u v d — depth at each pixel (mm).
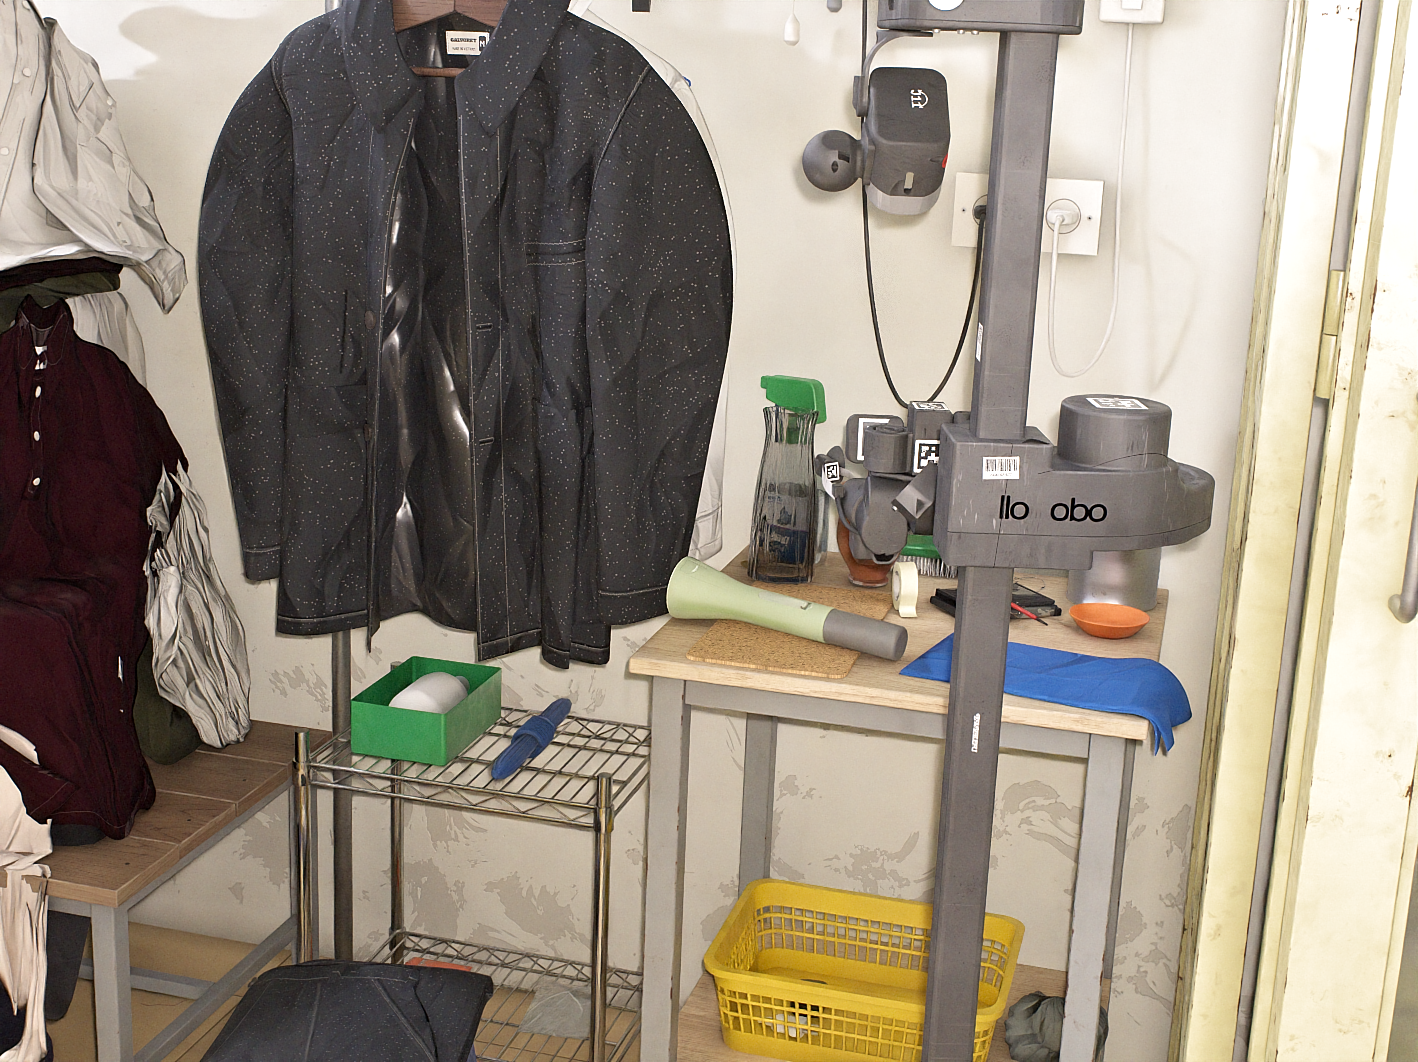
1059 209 2202
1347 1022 1412
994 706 1455
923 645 2017
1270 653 1540
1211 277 2210
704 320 2063
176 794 2346
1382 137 1380
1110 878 1874
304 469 2168
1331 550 1361
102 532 2319
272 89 2103
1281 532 1515
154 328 2613
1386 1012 1409
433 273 2149
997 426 1399
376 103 2030
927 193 1456
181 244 2571
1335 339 1460
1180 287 2223
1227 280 2206
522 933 2675
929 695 1862
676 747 1971
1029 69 1335
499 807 2638
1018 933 2219
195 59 2502
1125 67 2183
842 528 2209
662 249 2037
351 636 2640
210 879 2802
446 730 2300
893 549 1708
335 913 2587
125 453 2347
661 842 2002
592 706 2562
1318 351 1476
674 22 2315
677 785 1981
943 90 1464
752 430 2409
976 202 2229
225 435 2205
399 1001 2117
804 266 2341
